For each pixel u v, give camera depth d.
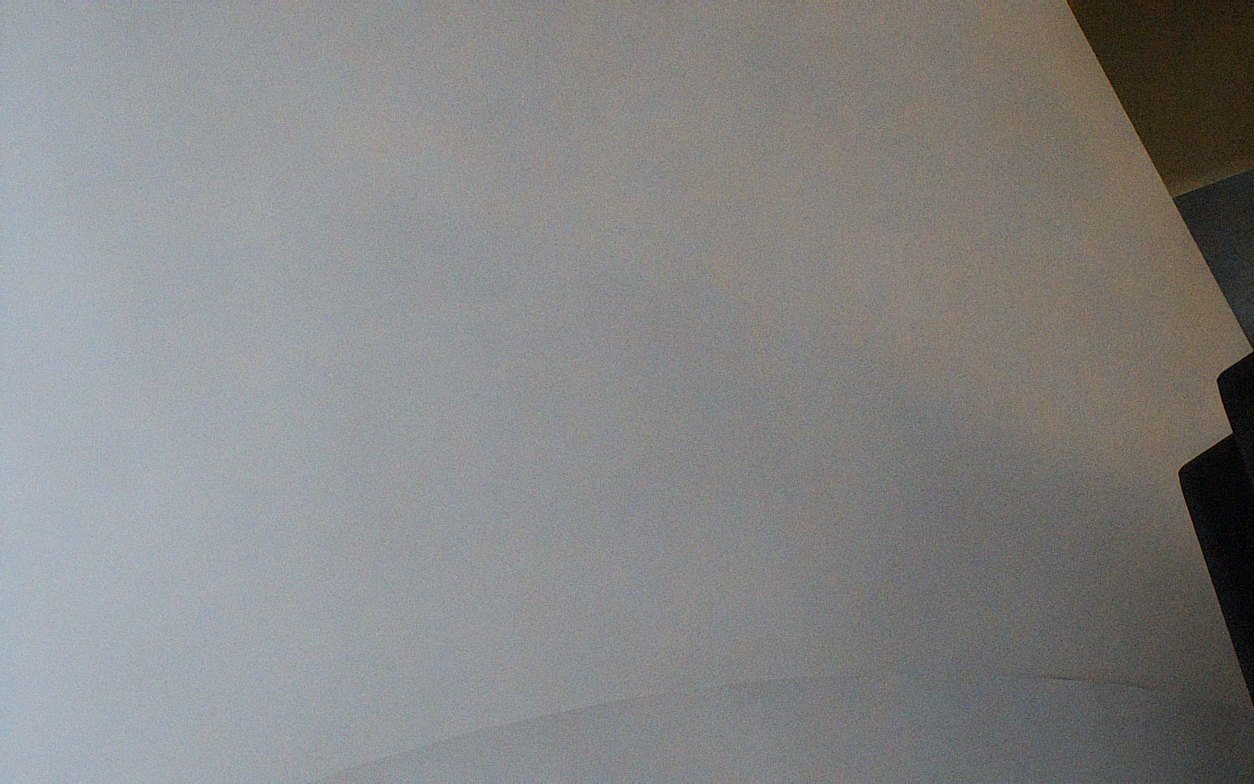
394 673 0.089
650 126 0.106
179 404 0.099
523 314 0.099
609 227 0.102
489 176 0.104
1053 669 0.090
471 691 0.088
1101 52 0.810
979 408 0.099
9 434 0.101
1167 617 0.095
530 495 0.093
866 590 0.091
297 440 0.096
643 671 0.088
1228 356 0.115
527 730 0.084
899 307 0.102
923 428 0.097
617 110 0.107
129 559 0.095
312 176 0.105
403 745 0.087
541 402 0.096
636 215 0.103
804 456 0.095
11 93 0.113
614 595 0.090
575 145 0.105
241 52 0.110
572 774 0.083
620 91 0.108
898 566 0.092
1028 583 0.093
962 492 0.095
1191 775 0.086
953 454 0.097
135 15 0.113
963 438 0.098
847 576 0.091
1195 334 0.113
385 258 0.101
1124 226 0.116
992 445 0.098
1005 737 0.085
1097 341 0.106
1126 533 0.097
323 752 0.087
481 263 0.101
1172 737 0.087
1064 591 0.093
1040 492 0.097
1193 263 0.121
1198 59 0.793
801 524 0.093
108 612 0.094
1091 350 0.105
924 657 0.089
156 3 0.113
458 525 0.092
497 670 0.088
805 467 0.095
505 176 0.104
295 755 0.087
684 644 0.089
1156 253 0.116
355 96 0.107
